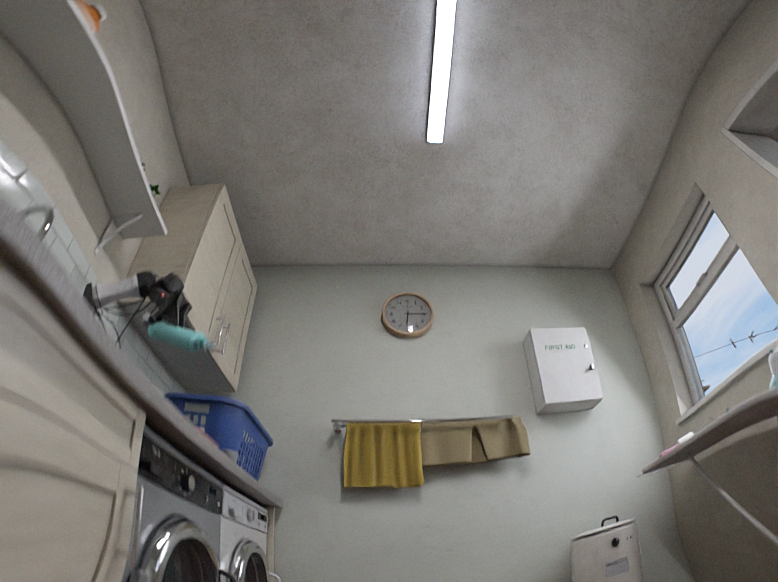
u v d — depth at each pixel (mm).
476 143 1965
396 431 1960
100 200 1224
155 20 1258
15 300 379
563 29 1397
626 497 1771
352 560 1626
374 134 1920
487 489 1855
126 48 1168
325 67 1610
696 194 1735
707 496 1447
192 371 1865
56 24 748
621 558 1236
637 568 1214
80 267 1120
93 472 512
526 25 1410
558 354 2152
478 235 2491
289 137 1906
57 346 466
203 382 1962
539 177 2127
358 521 1749
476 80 1676
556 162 2039
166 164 1765
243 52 1491
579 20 1341
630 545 1273
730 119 1319
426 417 2087
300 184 2150
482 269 2706
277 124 1839
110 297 1098
